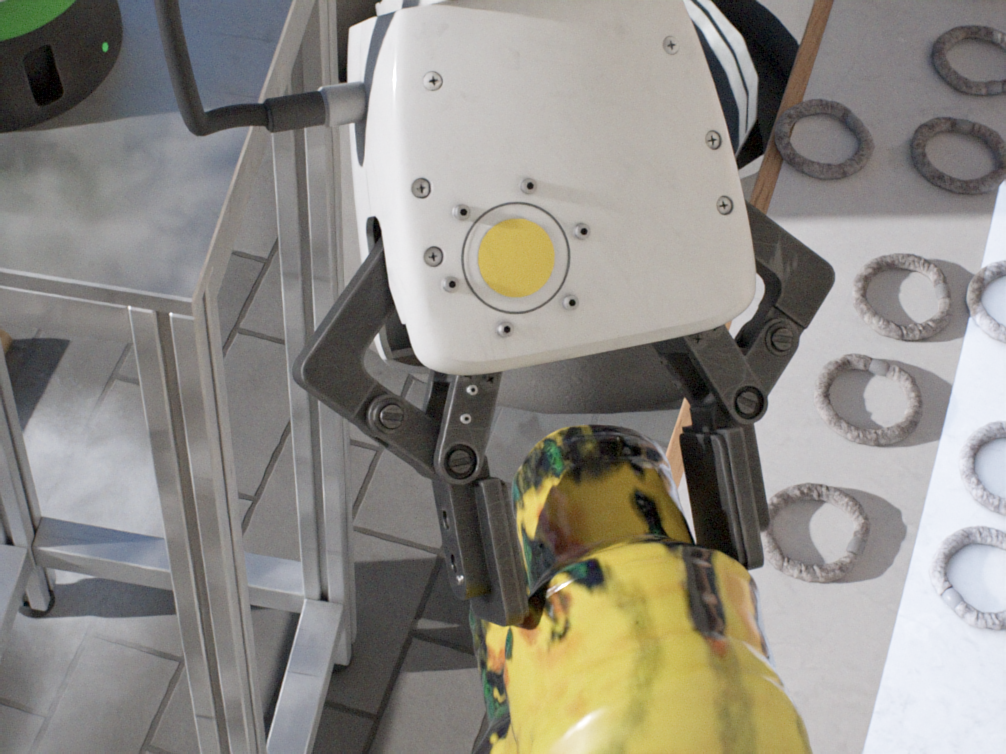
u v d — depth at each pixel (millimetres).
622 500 634
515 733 617
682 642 584
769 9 2569
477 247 595
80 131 1333
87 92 1347
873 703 1119
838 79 1372
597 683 585
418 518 2337
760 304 648
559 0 598
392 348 640
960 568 1168
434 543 2319
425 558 2308
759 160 2237
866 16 1406
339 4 2484
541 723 595
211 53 1374
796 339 638
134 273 1271
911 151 1333
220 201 1304
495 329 598
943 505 1190
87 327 1302
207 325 1318
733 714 581
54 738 2172
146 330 1291
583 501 635
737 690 582
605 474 640
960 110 1361
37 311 1298
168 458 1394
